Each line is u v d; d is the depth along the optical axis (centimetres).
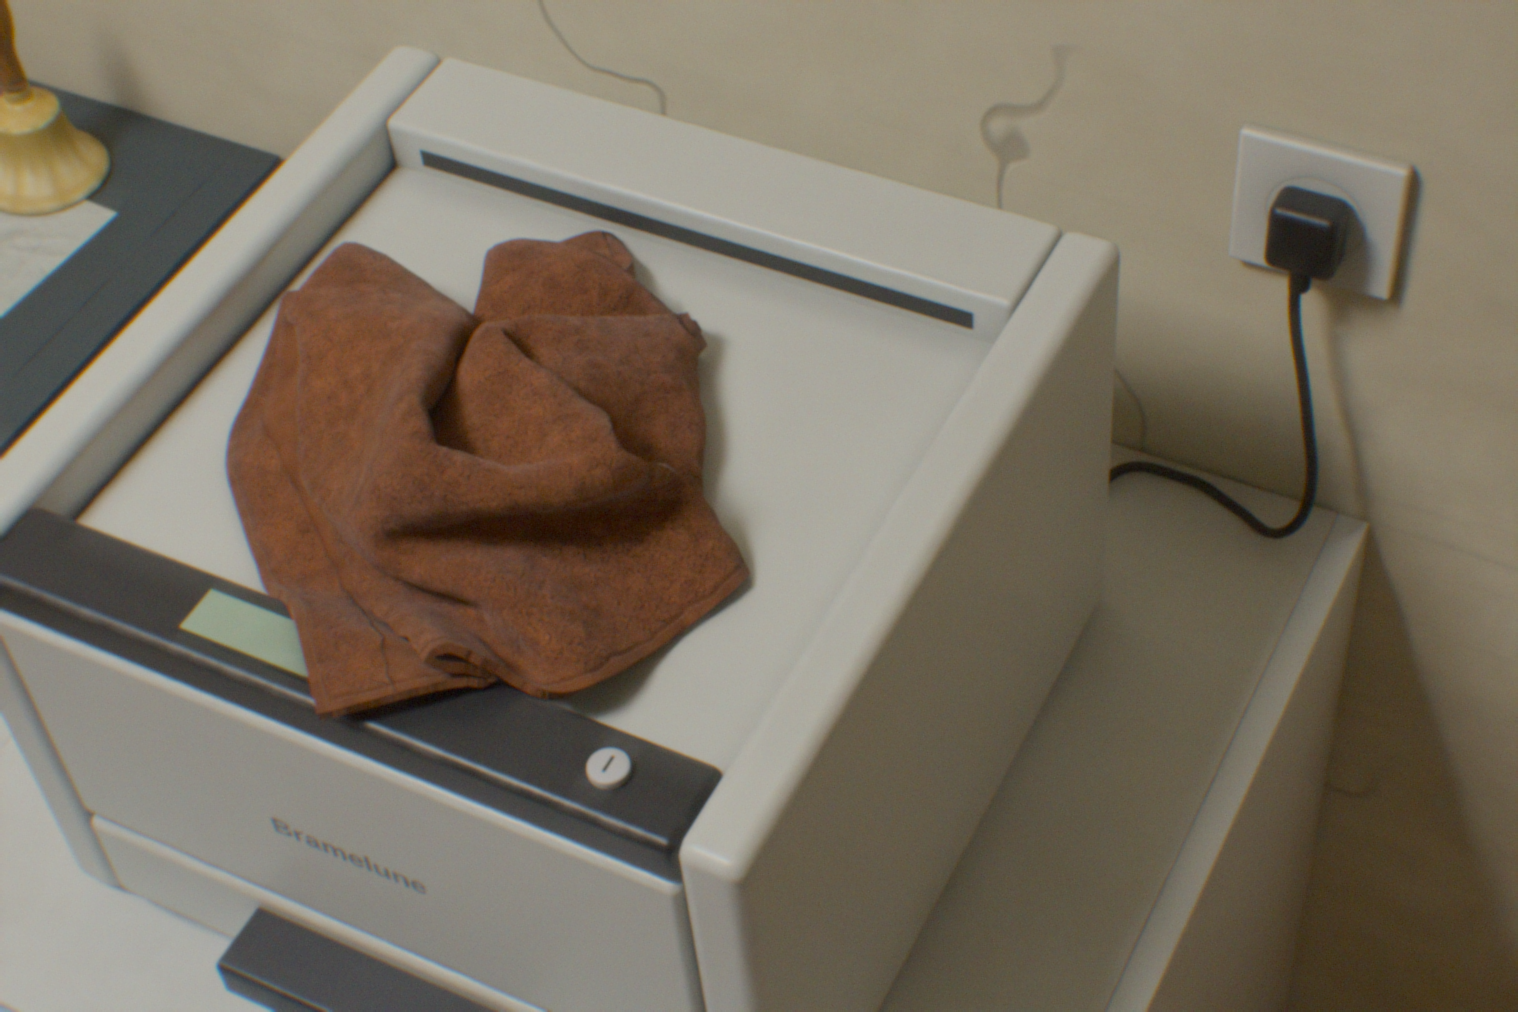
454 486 96.0
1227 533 132.2
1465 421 123.9
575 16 133.6
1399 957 160.0
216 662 97.6
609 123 118.8
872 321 112.1
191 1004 116.4
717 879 89.5
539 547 99.8
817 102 129.6
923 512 100.0
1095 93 120.1
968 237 111.4
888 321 112.1
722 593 100.7
